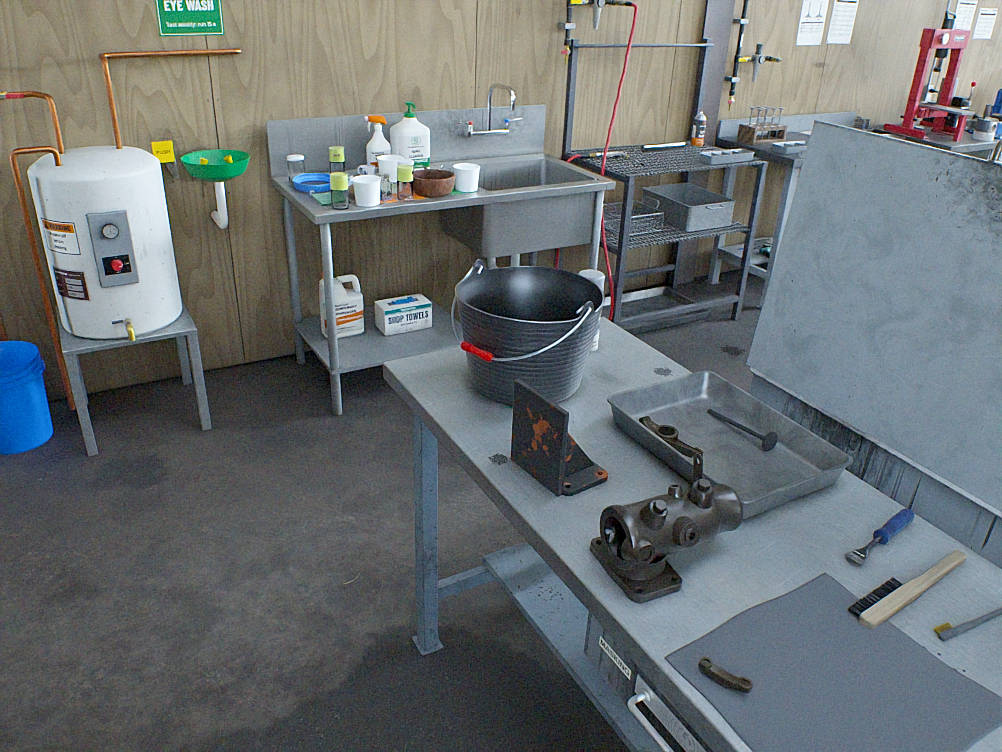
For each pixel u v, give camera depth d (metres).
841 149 1.615
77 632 2.280
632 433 1.644
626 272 4.700
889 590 1.256
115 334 2.946
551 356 1.672
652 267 4.795
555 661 2.264
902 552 1.358
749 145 4.465
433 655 2.267
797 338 1.760
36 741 1.955
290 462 3.095
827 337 1.692
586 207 3.634
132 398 3.481
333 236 3.745
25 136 2.951
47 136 2.988
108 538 2.653
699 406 1.781
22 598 2.388
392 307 3.616
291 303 3.783
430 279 4.109
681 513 1.249
